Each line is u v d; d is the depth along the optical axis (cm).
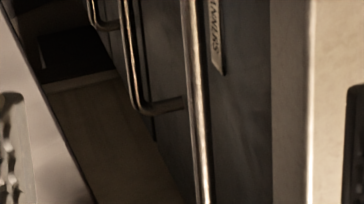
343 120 22.4
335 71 21.5
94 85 91.1
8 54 33.9
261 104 32.0
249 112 34.0
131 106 84.7
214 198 32.9
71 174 37.8
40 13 114.9
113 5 69.8
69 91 90.8
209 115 30.7
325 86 21.7
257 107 32.6
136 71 46.0
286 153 24.6
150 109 47.6
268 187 33.5
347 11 20.6
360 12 20.7
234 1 32.7
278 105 24.4
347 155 7.5
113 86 90.0
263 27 29.6
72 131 81.8
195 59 29.2
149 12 52.8
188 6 28.0
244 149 36.1
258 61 31.2
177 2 43.5
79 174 37.9
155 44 53.1
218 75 38.0
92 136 80.1
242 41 32.8
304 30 20.9
